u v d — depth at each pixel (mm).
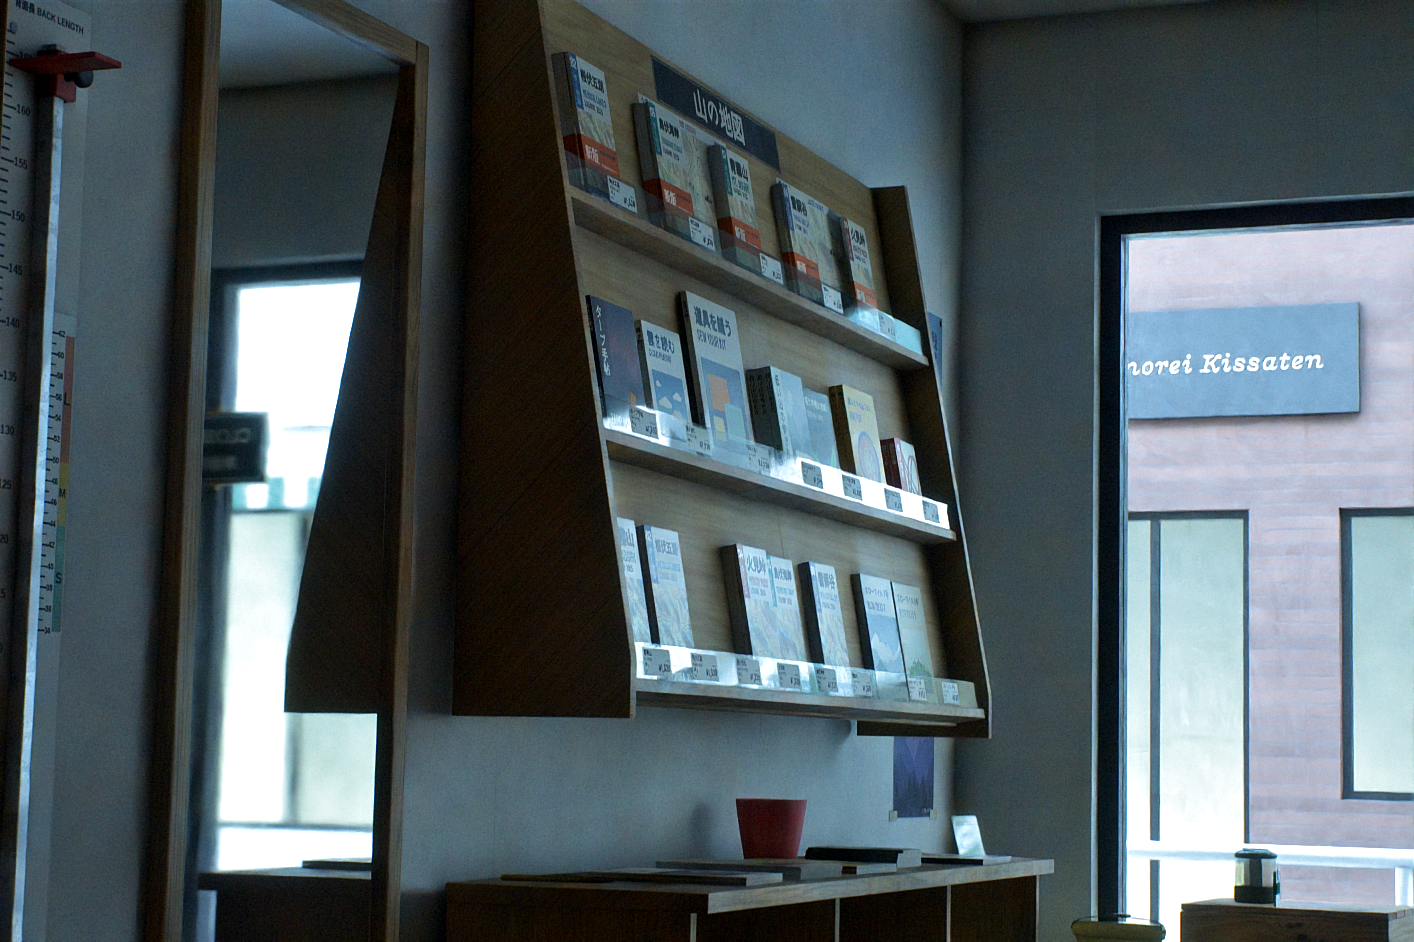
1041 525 5159
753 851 3940
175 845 2650
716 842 4025
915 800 4925
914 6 5032
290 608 2883
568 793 3548
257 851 2812
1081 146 5214
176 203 2719
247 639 2802
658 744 3830
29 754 2427
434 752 3204
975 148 5298
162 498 2684
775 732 4267
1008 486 5194
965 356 5258
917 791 4937
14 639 2432
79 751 2546
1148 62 5181
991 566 5189
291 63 2911
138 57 2663
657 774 3824
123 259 2631
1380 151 4988
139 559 2645
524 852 3422
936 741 5056
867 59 4768
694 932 3078
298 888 2886
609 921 3108
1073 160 5217
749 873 3362
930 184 5101
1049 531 5152
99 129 2599
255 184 2837
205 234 2724
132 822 2624
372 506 3054
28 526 2440
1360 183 4996
